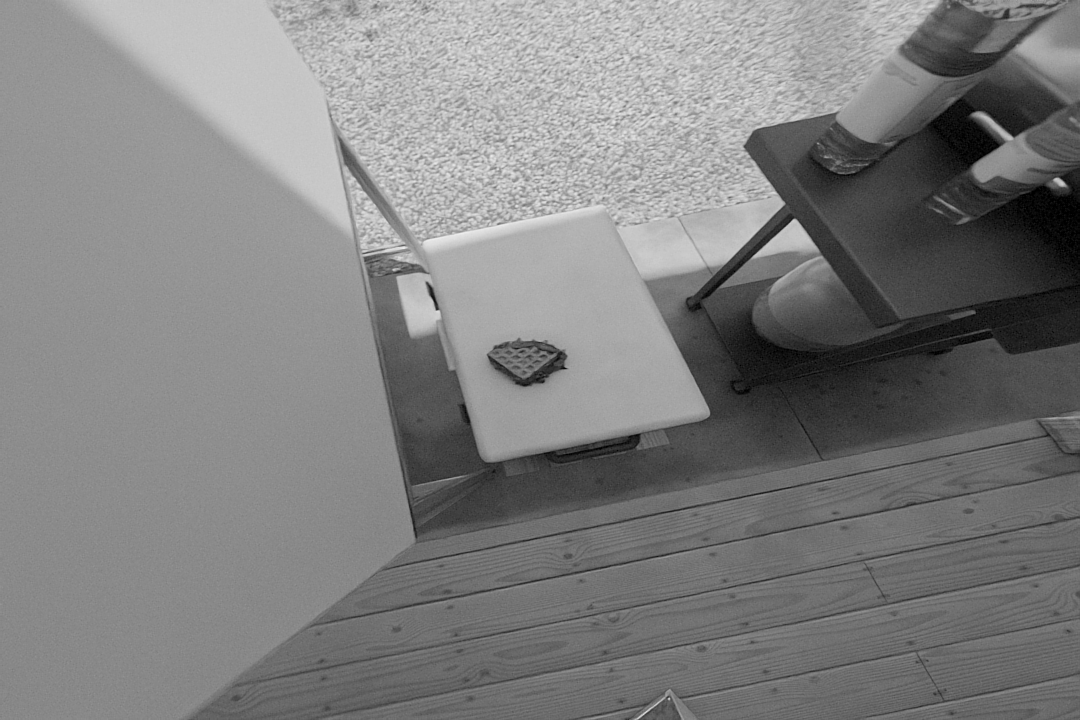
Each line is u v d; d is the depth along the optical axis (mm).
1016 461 1113
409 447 1252
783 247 1409
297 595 254
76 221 198
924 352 1128
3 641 128
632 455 1194
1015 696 936
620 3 1972
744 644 1010
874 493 1111
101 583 158
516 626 1060
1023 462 1111
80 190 206
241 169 366
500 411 593
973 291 408
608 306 642
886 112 387
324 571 287
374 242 1554
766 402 1221
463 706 1007
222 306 279
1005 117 414
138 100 269
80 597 150
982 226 433
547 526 1141
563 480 1183
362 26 2057
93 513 163
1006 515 1068
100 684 147
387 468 447
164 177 268
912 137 483
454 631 1066
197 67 353
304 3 2161
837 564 1057
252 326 303
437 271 690
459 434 1255
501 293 665
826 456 1153
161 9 331
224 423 245
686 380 590
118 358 195
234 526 226
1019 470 1105
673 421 572
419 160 1688
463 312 658
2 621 129
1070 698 928
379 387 506
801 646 1000
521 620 1064
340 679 1046
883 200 454
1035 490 1084
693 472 1164
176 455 207
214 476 225
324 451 339
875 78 381
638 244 1457
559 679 1012
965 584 1021
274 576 242
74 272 189
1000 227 431
